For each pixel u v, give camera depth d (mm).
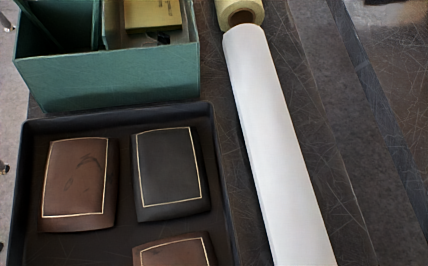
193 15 448
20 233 403
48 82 447
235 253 386
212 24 574
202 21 577
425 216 456
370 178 729
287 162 402
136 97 491
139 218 417
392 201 707
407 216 693
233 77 475
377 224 685
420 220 466
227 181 450
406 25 575
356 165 742
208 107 470
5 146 756
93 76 449
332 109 805
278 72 530
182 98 505
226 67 534
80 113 495
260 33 499
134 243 411
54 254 405
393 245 667
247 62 469
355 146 762
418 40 561
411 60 542
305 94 512
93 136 475
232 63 482
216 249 408
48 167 427
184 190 414
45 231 409
